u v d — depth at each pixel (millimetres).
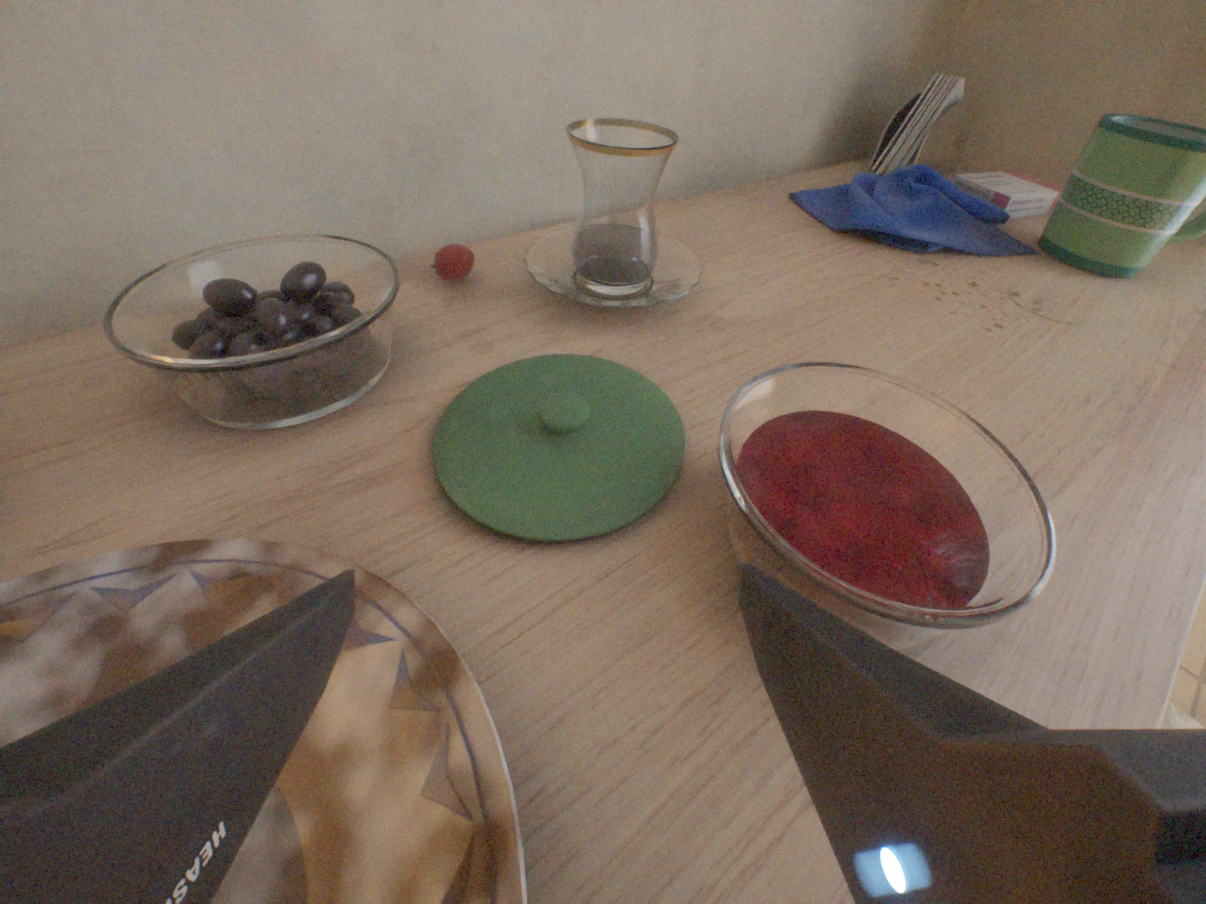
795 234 434
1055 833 51
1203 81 523
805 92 545
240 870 111
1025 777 54
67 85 226
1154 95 553
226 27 249
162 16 234
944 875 63
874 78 610
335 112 294
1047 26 603
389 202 338
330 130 297
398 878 107
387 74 301
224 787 72
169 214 271
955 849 61
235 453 205
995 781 57
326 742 127
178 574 148
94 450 200
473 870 105
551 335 288
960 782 61
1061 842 50
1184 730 54
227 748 72
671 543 190
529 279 335
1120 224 397
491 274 335
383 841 112
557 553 183
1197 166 361
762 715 148
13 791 51
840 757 82
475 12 313
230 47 253
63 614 137
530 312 304
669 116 447
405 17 292
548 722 142
